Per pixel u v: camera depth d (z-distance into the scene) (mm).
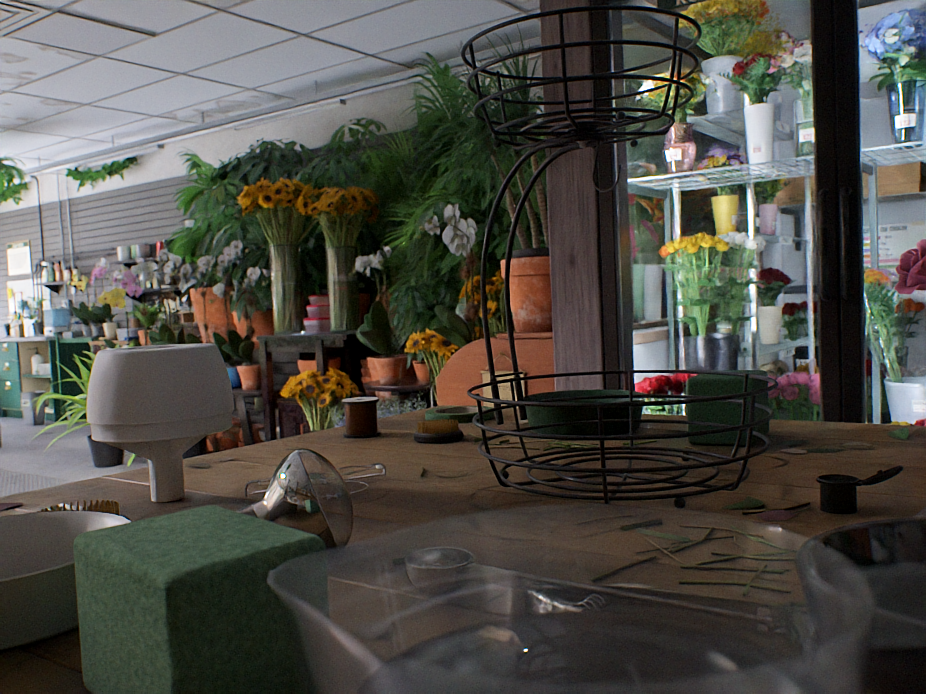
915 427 1033
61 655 455
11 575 589
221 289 5710
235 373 5842
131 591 355
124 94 6406
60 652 460
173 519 422
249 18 4864
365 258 4515
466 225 3681
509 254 909
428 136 5476
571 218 2989
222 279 6239
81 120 7183
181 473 826
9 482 5687
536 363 3202
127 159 8481
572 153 2968
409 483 848
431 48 5606
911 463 832
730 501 717
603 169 2867
